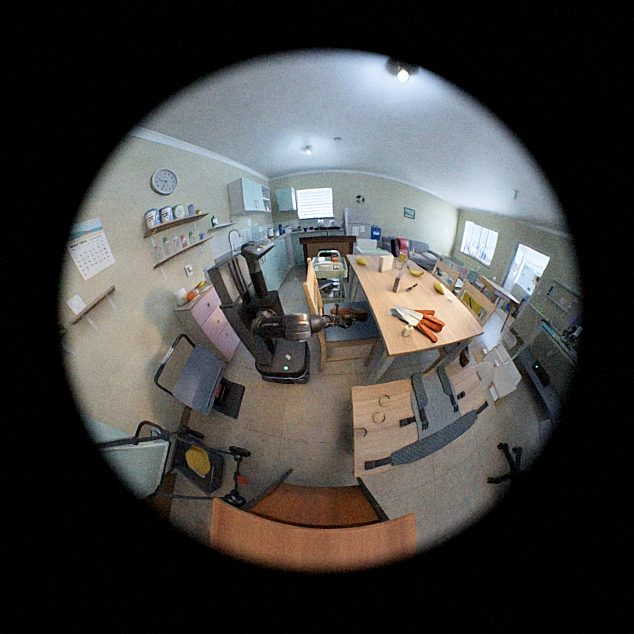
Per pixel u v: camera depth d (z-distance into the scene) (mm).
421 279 832
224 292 496
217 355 1064
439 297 632
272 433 649
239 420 688
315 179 2106
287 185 2194
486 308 435
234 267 531
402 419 380
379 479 283
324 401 879
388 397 493
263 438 602
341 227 2967
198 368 516
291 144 754
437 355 1022
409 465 303
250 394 902
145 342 329
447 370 506
